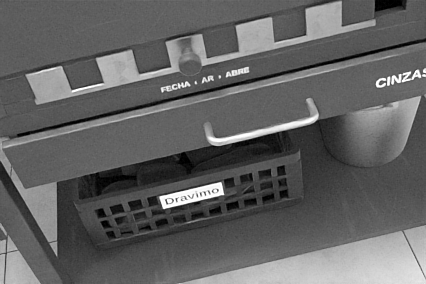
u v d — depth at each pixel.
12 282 1.386
